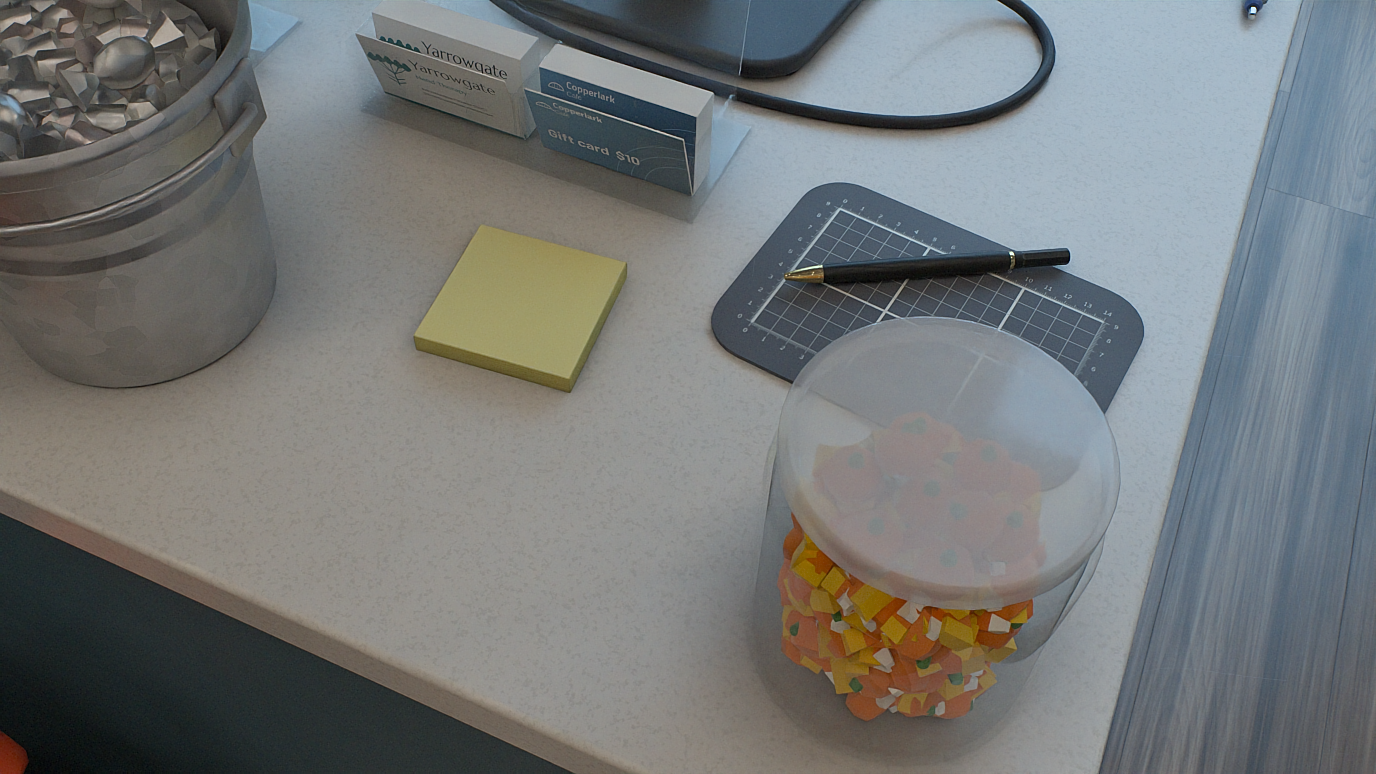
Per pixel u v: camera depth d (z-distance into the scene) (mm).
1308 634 1387
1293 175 1828
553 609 519
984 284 631
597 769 493
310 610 516
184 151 498
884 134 700
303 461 560
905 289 627
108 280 521
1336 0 2082
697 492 555
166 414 573
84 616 756
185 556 530
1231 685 1348
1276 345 1634
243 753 837
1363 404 1580
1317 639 1383
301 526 540
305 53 728
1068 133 704
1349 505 1489
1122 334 613
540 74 647
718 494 555
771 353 601
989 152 693
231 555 531
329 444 566
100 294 526
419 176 670
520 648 508
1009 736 492
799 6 742
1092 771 485
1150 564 541
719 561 535
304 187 663
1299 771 1293
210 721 813
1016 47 749
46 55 515
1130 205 671
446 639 510
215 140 515
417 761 690
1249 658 1367
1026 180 680
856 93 720
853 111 701
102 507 543
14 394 578
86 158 460
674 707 495
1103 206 670
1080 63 741
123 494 547
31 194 471
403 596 521
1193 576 1426
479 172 673
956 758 486
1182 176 685
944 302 623
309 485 552
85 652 817
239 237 561
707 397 587
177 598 658
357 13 752
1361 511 1485
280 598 519
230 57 494
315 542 535
